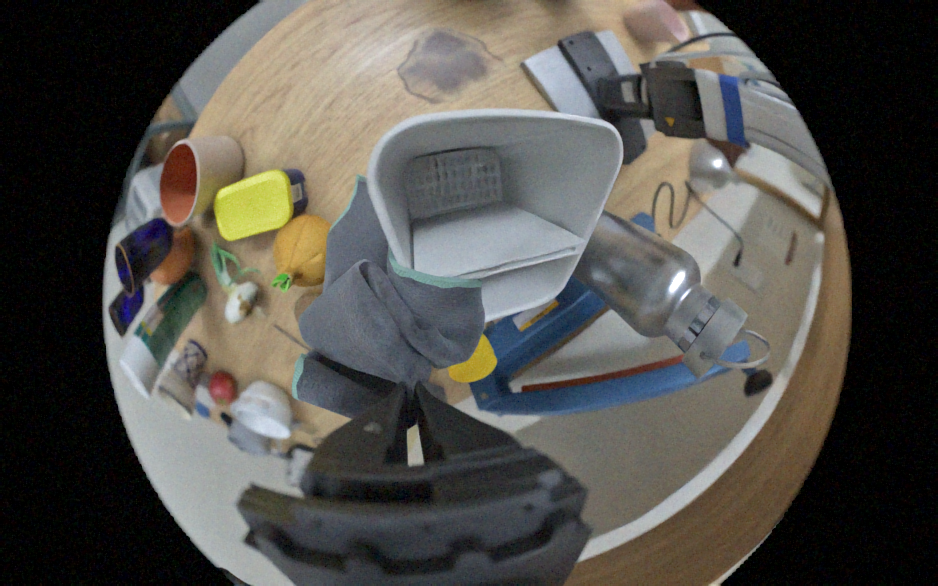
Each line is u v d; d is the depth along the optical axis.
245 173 0.119
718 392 0.202
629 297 0.124
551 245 0.128
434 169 0.186
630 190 0.279
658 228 0.353
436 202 0.207
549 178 0.141
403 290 0.116
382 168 0.068
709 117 0.062
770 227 0.194
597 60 0.126
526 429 0.380
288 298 0.221
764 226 0.211
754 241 0.233
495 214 0.187
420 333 0.120
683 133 0.097
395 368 0.104
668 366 0.189
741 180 0.289
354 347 0.113
